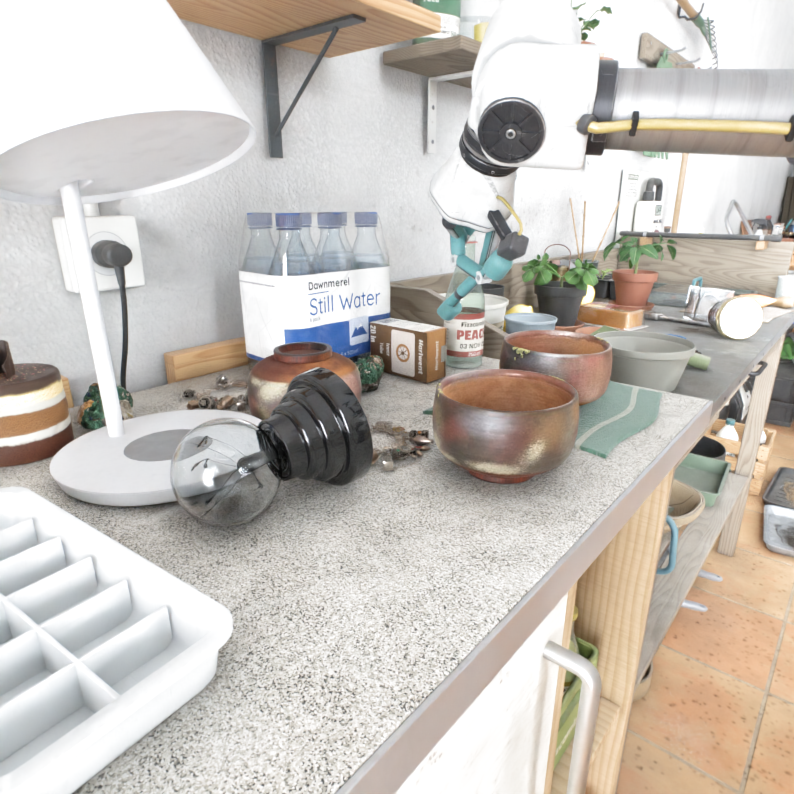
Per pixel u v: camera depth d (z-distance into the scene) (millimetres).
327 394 426
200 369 782
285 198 879
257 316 736
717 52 2436
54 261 649
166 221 740
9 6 348
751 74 355
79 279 484
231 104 404
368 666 288
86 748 220
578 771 465
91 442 520
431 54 893
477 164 493
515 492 464
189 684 259
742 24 2628
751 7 2663
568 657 445
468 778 390
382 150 1018
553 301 1184
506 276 1375
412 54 914
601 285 1671
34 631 274
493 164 491
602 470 502
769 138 360
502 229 514
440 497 456
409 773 265
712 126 356
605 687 866
